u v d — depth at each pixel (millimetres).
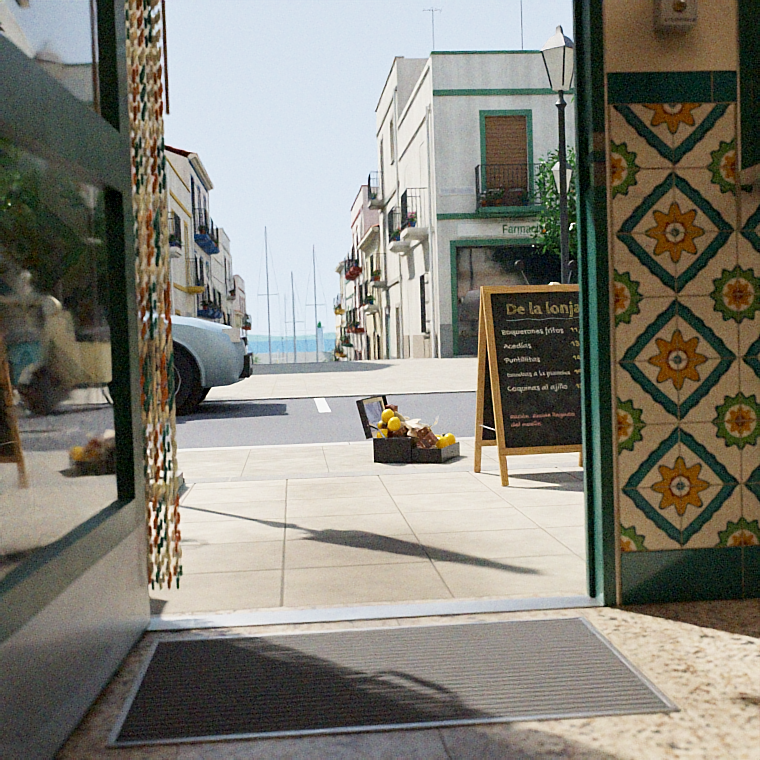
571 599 2377
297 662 1983
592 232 2303
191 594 2559
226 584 2652
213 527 3469
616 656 1960
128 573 2051
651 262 2299
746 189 2311
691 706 1698
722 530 2337
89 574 1761
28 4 1340
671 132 2292
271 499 4033
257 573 2766
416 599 2441
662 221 2298
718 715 1655
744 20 2307
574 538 3090
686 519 2329
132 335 2166
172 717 1714
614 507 2312
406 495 4023
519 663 1933
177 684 1879
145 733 1647
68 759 1564
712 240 2309
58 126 1669
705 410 2323
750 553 2345
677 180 2297
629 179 2288
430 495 4003
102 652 1830
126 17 2314
